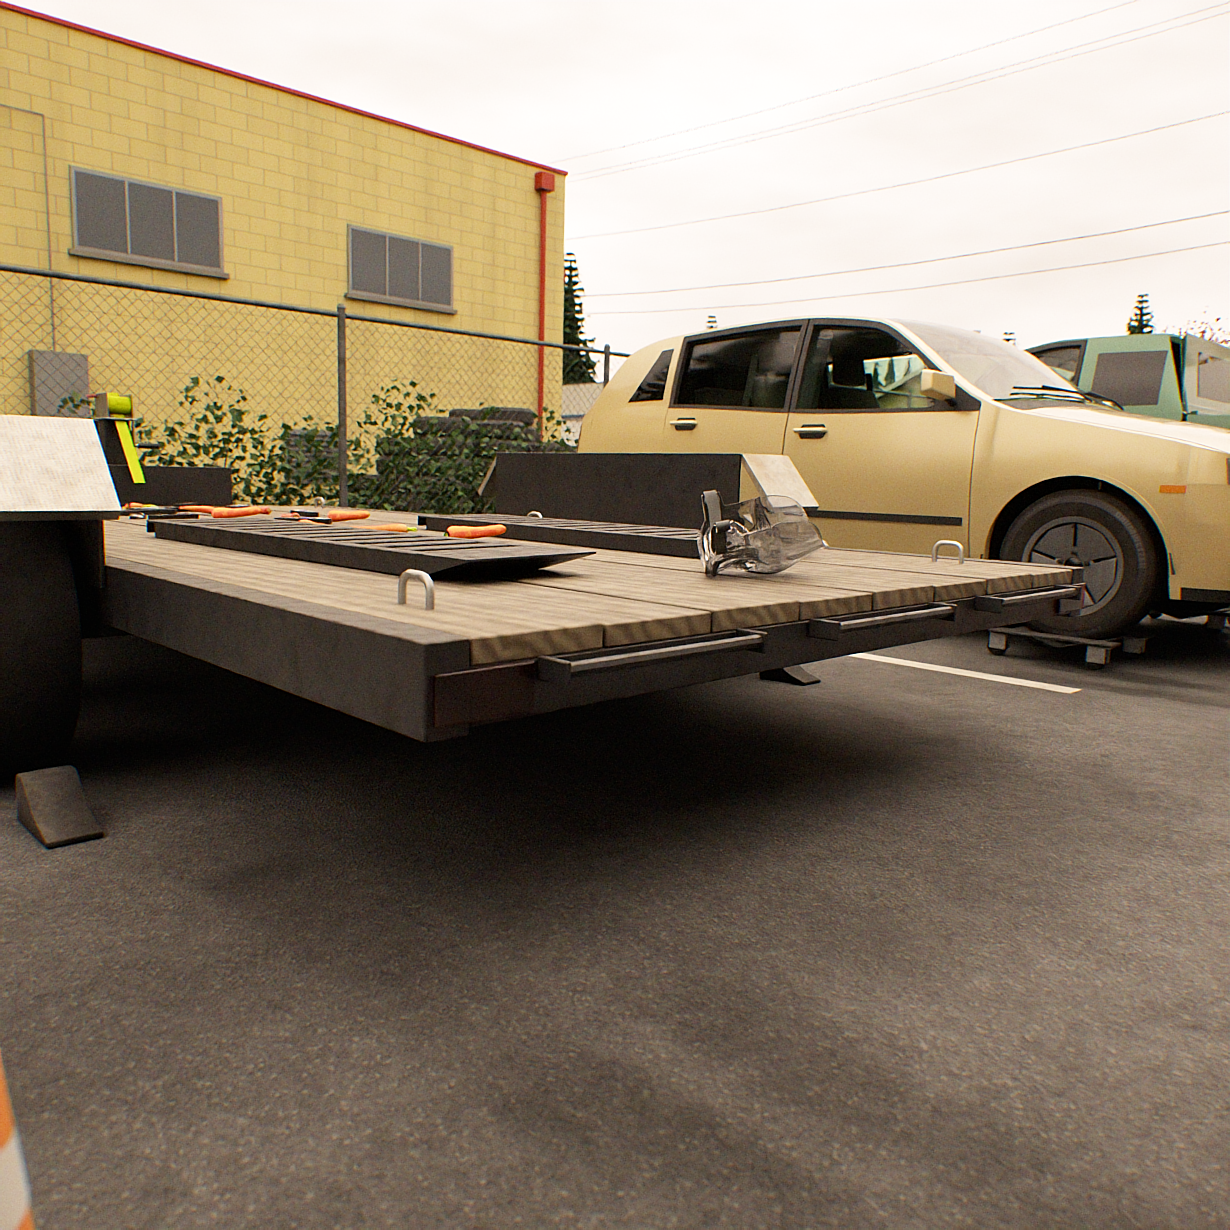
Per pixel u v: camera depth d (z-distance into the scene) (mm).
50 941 1507
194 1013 1320
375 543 2297
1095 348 7060
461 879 1774
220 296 6716
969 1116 1146
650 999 1384
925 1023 1341
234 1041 1258
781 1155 1072
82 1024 1287
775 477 3554
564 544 3098
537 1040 1277
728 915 1656
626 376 5991
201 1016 1313
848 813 2179
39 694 2048
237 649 1663
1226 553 3740
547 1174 1034
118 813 2063
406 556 2033
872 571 2444
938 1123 1132
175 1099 1140
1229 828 2145
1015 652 4326
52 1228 944
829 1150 1082
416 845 1929
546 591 1860
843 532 4871
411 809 2133
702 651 1537
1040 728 2985
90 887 1701
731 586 2026
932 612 2026
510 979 1429
